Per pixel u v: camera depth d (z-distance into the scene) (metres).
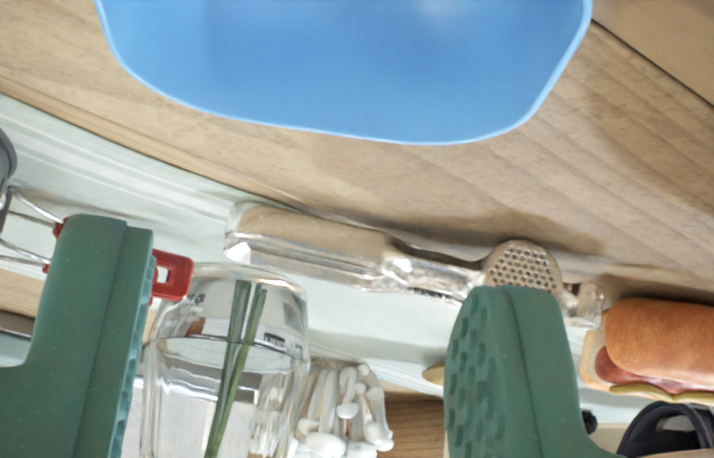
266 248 0.483
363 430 0.755
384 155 0.393
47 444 0.095
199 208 0.477
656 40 0.288
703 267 0.475
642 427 0.666
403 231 0.478
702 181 0.379
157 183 0.450
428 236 0.481
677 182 0.383
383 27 0.264
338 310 0.640
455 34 0.261
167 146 0.411
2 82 0.370
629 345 0.501
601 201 0.411
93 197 0.482
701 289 0.508
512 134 0.360
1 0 0.312
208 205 0.471
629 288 0.522
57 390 0.100
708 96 0.316
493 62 0.253
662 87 0.314
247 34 0.262
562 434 0.111
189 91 0.254
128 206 0.489
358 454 0.753
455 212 0.444
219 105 0.257
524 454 0.109
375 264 0.454
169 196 0.465
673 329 0.502
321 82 0.262
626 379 0.513
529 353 0.120
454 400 0.131
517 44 0.244
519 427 0.112
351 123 0.260
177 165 0.430
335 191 0.437
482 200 0.426
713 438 0.634
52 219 0.475
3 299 0.736
